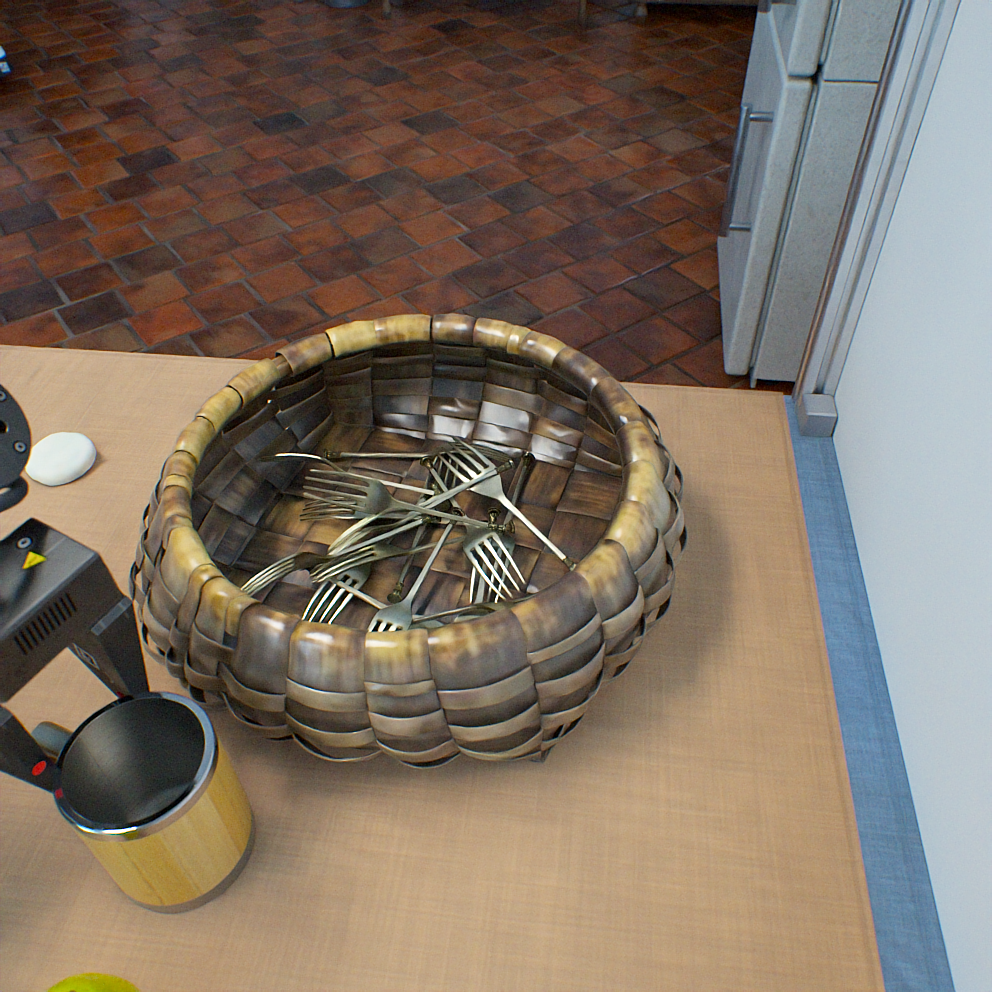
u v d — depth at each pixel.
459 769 0.577
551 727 0.541
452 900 0.518
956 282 0.549
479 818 0.553
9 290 2.387
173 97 3.331
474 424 0.799
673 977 0.487
